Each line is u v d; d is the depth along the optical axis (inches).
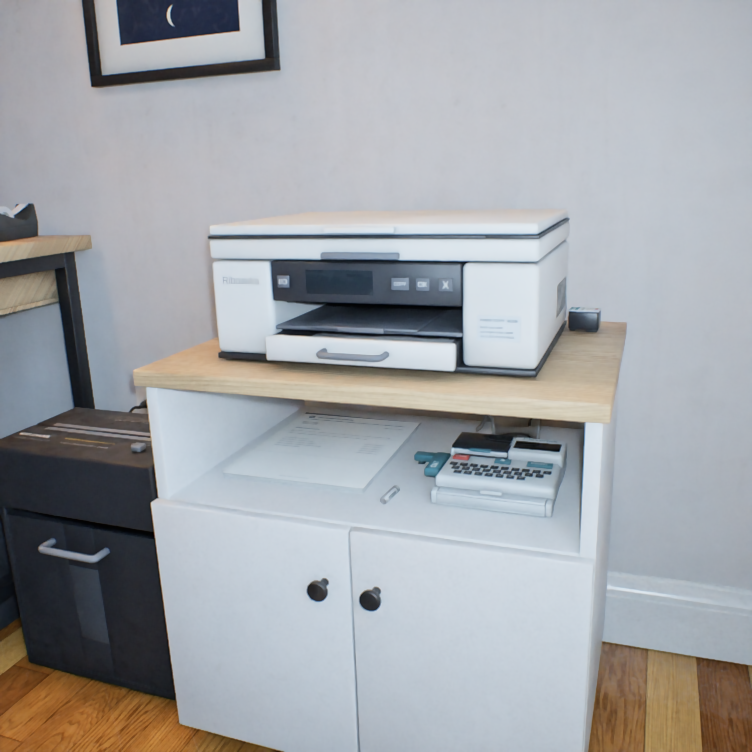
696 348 46.33
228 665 40.68
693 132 43.30
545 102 45.69
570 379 33.86
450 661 35.62
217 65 51.55
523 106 46.19
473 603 34.36
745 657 49.62
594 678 41.27
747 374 45.67
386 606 36.07
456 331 34.96
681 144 43.68
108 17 54.02
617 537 51.24
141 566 45.72
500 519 36.24
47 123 58.70
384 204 50.90
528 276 32.66
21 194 61.38
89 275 61.06
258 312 37.79
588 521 32.21
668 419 48.03
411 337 39.38
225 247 37.49
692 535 49.41
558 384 33.14
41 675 51.09
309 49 49.91
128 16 53.45
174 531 39.51
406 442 46.98
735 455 47.14
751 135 42.30
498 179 47.86
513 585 33.41
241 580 38.79
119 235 59.03
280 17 50.02
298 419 50.67
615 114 44.50
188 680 42.06
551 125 45.91
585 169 45.89
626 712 45.92
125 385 62.69
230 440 45.72
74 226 60.33
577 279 47.76
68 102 57.52
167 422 39.51
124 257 59.40
